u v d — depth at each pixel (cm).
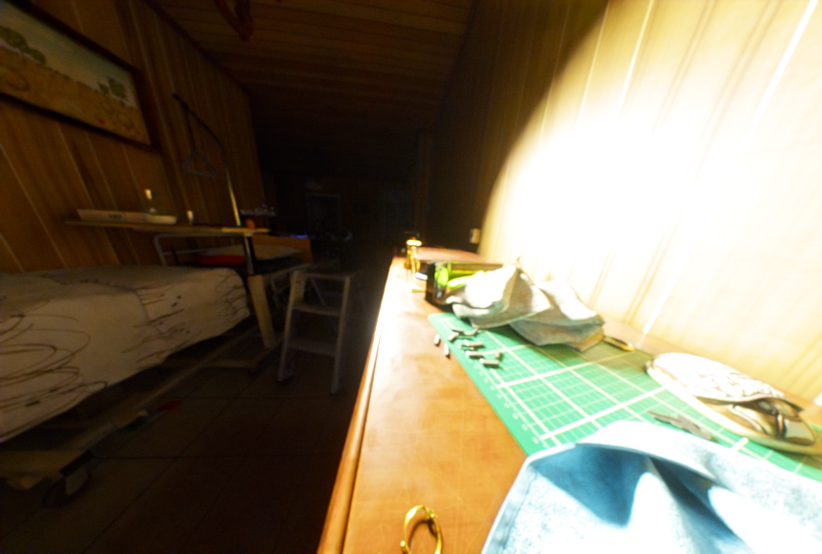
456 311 32.3
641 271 33.3
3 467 54.4
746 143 22.7
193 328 90.7
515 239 72.3
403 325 29.1
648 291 32.2
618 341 27.3
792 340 19.5
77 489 60.2
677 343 28.4
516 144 72.9
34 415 49.3
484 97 103.5
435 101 212.2
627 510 9.0
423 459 11.7
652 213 31.9
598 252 41.1
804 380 18.7
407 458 11.7
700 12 26.4
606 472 10.9
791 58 19.8
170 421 87.5
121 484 64.6
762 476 10.2
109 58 106.5
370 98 213.5
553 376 19.4
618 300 36.8
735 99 23.5
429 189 303.0
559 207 52.0
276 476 71.3
